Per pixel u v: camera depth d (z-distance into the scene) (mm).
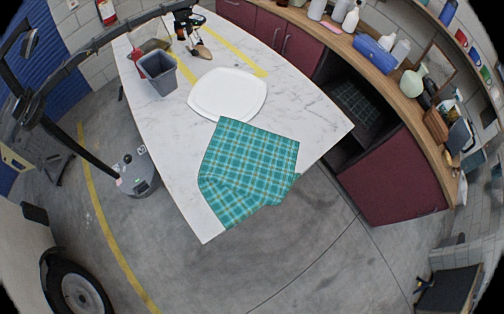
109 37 393
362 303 987
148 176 1140
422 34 499
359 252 1177
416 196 684
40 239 520
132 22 413
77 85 1385
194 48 774
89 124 1433
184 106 712
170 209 1227
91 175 1245
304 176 1395
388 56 618
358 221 1278
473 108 366
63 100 1328
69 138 589
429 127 554
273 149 663
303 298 1035
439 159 511
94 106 1521
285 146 672
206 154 638
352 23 715
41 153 812
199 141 658
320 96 791
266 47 908
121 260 1026
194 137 662
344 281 1083
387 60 597
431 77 568
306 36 807
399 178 768
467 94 381
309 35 786
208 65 815
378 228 1257
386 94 614
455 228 1156
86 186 1201
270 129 697
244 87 762
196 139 660
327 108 767
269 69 830
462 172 1344
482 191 786
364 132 1015
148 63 682
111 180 1254
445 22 226
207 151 642
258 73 812
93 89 1547
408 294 953
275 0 880
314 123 727
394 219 908
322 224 1261
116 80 1673
